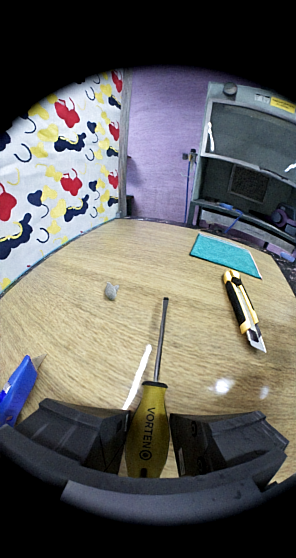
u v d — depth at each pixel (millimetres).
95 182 351
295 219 509
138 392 117
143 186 1138
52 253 305
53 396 90
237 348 163
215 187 878
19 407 56
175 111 478
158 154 848
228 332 181
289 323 198
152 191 1161
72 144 177
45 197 211
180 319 191
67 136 146
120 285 229
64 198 272
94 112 142
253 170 633
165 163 908
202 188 906
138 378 129
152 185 1111
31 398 77
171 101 402
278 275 332
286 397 103
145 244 351
